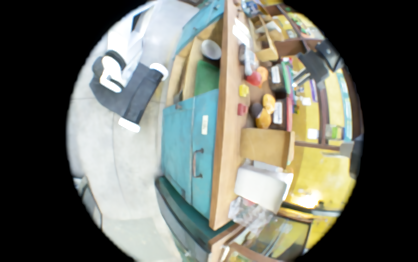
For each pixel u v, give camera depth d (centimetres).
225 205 38.0
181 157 58.2
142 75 64.3
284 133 26.6
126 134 74.4
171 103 91.0
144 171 87.4
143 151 86.9
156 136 95.3
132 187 77.0
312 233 117.7
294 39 34.4
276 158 28.6
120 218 57.9
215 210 35.3
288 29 188.7
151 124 90.8
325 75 12.7
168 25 75.1
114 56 17.4
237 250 28.0
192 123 48.9
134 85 61.6
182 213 52.3
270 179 30.1
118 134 68.7
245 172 37.7
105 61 16.1
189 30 67.3
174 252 101.4
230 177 37.7
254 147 35.0
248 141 36.8
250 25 43.3
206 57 69.4
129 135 76.5
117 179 66.2
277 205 25.2
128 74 43.3
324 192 154.5
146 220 81.9
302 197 211.1
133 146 79.7
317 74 14.7
